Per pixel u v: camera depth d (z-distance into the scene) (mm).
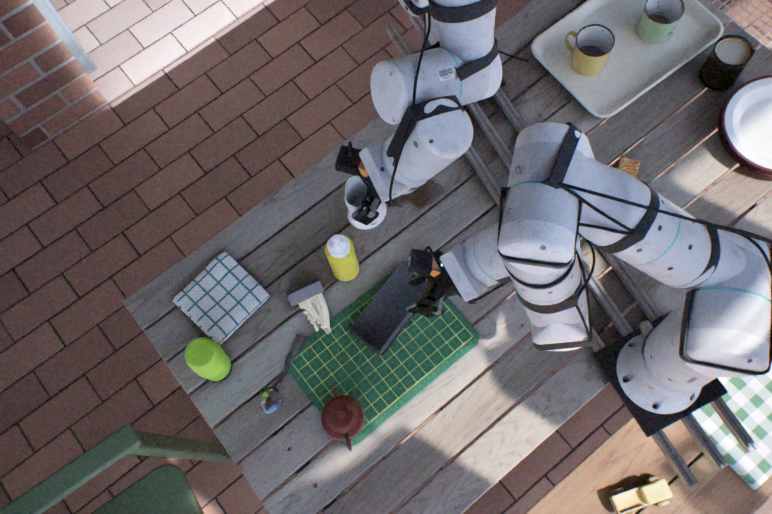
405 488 1506
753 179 1703
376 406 1563
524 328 1608
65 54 2472
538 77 1826
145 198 2595
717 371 1194
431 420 1550
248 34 2813
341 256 1541
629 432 1805
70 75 2546
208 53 2792
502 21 2777
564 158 978
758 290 1156
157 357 2395
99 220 2574
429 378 1578
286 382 1593
